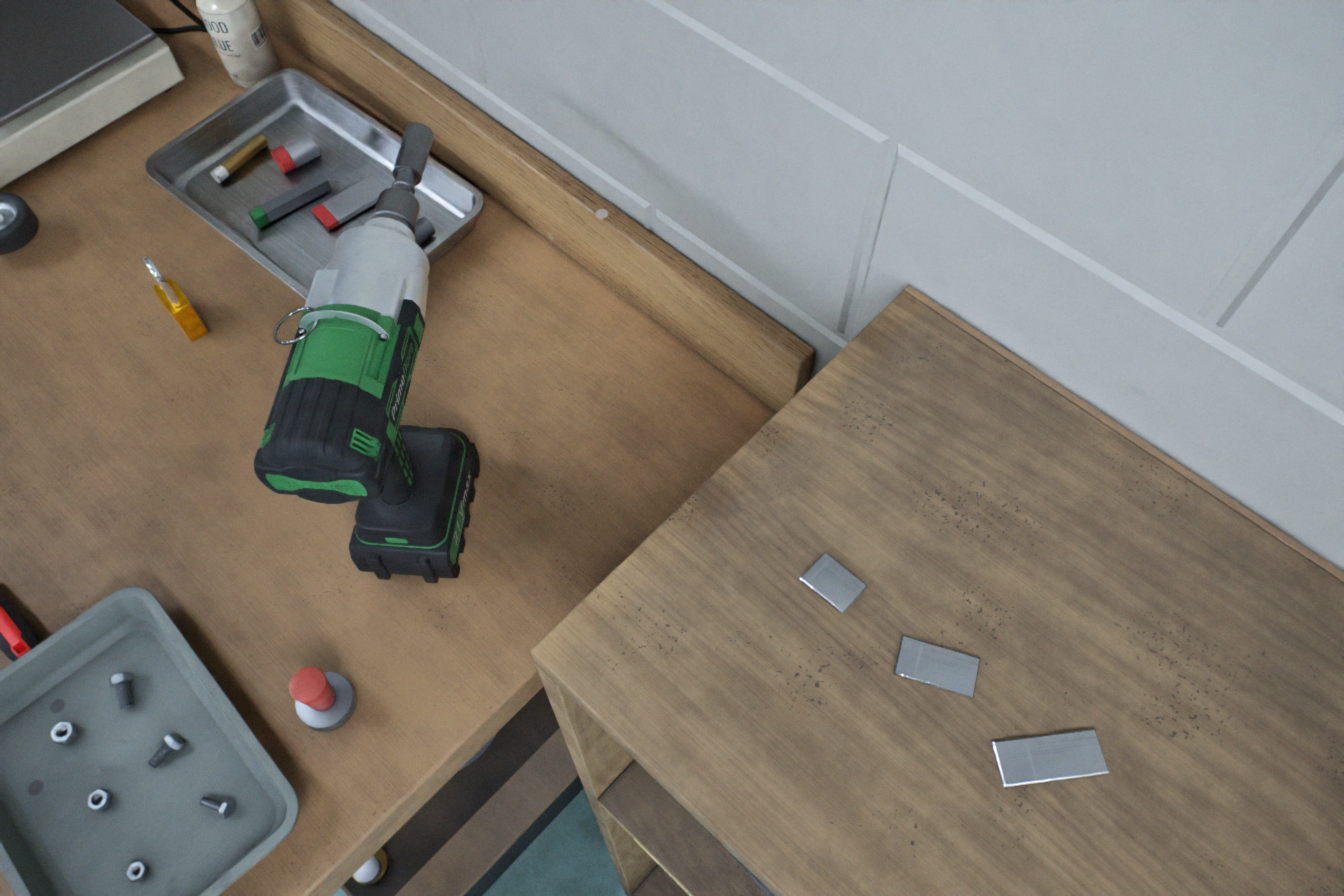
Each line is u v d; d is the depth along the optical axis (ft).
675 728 1.731
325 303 2.085
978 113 1.779
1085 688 1.761
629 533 2.707
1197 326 1.761
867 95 1.937
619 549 2.684
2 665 2.538
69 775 2.398
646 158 2.630
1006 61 1.668
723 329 2.787
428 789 2.452
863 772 1.694
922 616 1.828
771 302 2.662
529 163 2.972
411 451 2.573
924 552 1.890
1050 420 2.030
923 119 1.877
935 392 2.064
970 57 1.713
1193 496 1.944
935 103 1.832
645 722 1.737
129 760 2.414
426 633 2.572
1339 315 1.548
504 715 2.545
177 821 2.345
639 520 2.725
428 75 3.160
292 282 2.988
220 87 3.567
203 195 3.306
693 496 1.950
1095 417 2.035
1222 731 1.723
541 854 5.085
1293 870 1.615
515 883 5.019
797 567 1.876
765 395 2.868
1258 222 1.541
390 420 2.043
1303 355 1.638
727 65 2.165
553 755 4.680
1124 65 1.527
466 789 4.606
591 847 5.100
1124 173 1.650
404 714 2.471
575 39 2.502
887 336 2.134
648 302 3.001
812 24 1.916
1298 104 1.385
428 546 2.511
